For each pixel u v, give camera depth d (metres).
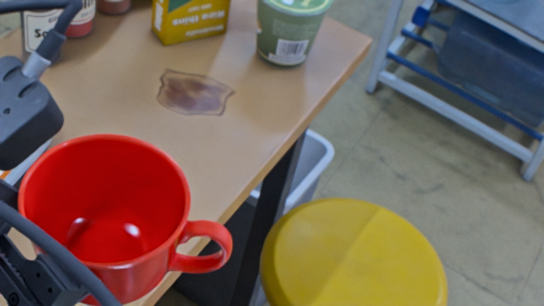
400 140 2.275
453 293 1.967
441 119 2.334
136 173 0.603
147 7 1.145
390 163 2.221
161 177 0.588
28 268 0.465
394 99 2.377
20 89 0.429
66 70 1.063
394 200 2.141
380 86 2.409
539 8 1.962
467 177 2.199
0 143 0.421
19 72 0.433
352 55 1.096
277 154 0.994
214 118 1.014
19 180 0.915
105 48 1.090
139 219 0.628
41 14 0.993
